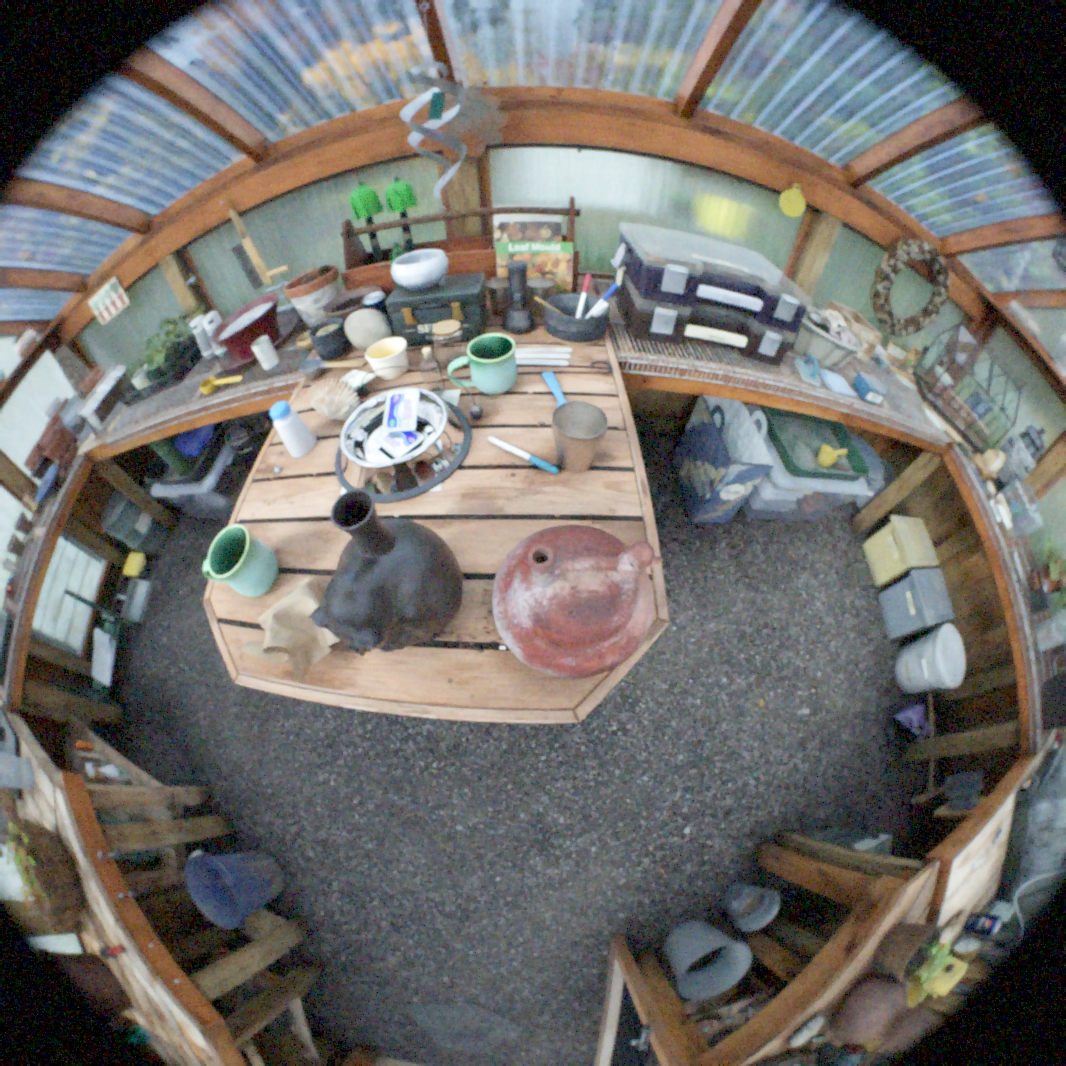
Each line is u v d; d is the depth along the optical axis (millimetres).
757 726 1061
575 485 554
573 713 405
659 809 955
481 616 462
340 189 654
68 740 648
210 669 1161
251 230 686
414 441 580
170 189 365
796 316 603
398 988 580
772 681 1134
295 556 506
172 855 565
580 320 674
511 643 371
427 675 427
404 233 753
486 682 423
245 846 818
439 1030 463
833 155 346
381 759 1050
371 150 524
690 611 1274
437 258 584
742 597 1294
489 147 578
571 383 671
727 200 663
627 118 455
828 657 1151
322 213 717
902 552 1093
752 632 1225
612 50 243
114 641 1018
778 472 1143
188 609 1283
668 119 432
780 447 1157
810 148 372
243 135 304
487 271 793
